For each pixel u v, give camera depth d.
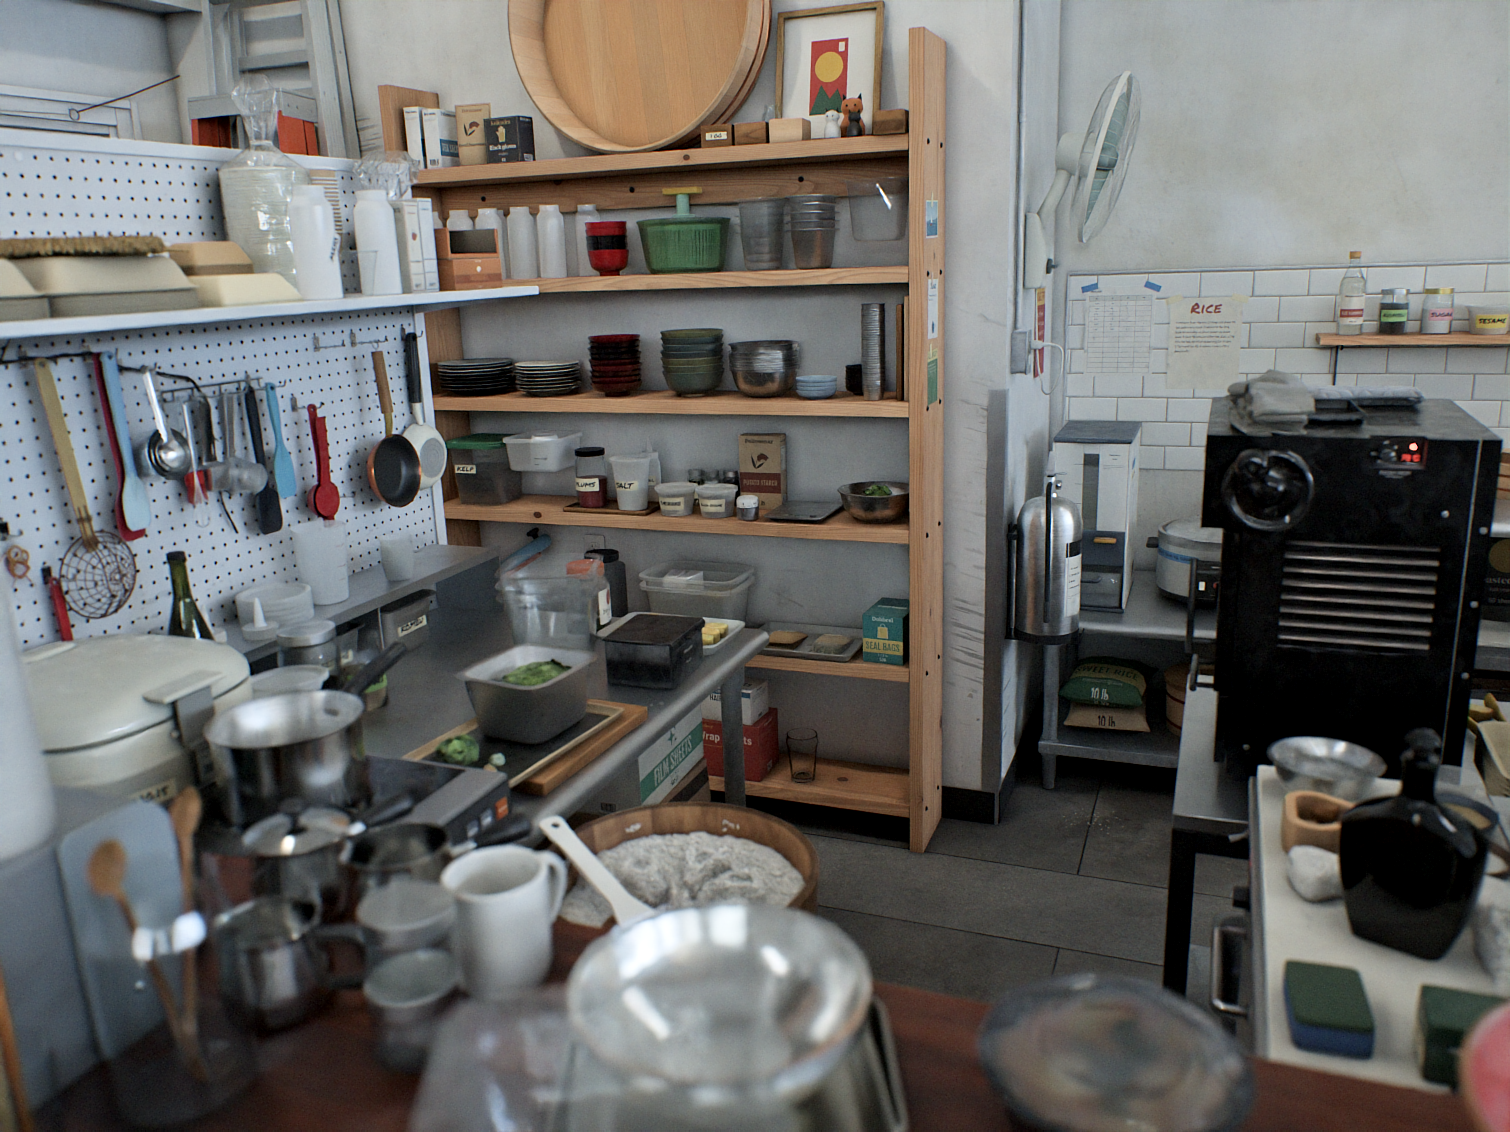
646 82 3.219
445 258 2.101
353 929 0.911
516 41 3.198
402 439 2.333
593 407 3.318
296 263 1.809
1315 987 1.084
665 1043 0.807
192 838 1.074
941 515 3.236
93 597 1.782
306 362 2.163
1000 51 2.915
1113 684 3.618
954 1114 0.789
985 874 3.162
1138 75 3.573
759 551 3.498
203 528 1.967
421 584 2.228
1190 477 3.804
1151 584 3.769
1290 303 3.569
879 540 3.101
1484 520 1.630
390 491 2.335
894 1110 0.769
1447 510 1.639
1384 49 3.328
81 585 1.762
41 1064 0.829
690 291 3.375
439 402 3.506
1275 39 3.419
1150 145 3.609
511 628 2.385
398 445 2.345
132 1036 0.892
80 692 1.446
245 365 2.029
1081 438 3.408
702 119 3.041
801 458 3.376
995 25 2.904
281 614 2.001
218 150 1.941
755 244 3.269
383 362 2.260
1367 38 3.337
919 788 3.236
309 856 1.027
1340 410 1.895
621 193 3.336
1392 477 1.654
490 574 2.488
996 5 2.892
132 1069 0.865
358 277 2.278
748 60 3.013
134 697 1.454
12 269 1.350
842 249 3.183
